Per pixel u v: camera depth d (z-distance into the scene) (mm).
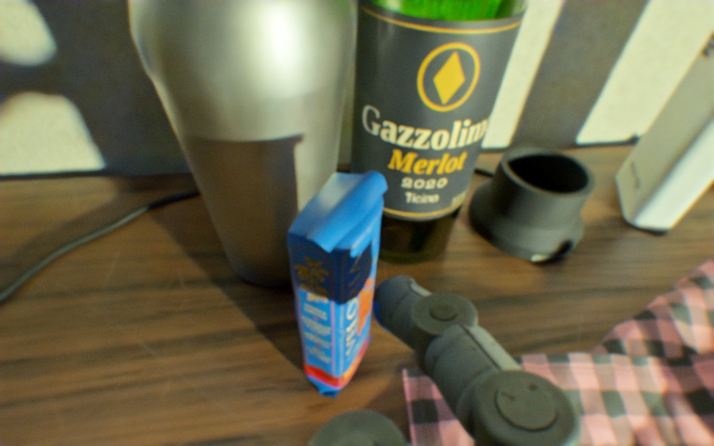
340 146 339
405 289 122
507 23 152
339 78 158
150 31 128
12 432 171
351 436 67
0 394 182
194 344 205
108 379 190
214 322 215
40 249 246
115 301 221
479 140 195
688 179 254
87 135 295
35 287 226
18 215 266
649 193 273
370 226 126
